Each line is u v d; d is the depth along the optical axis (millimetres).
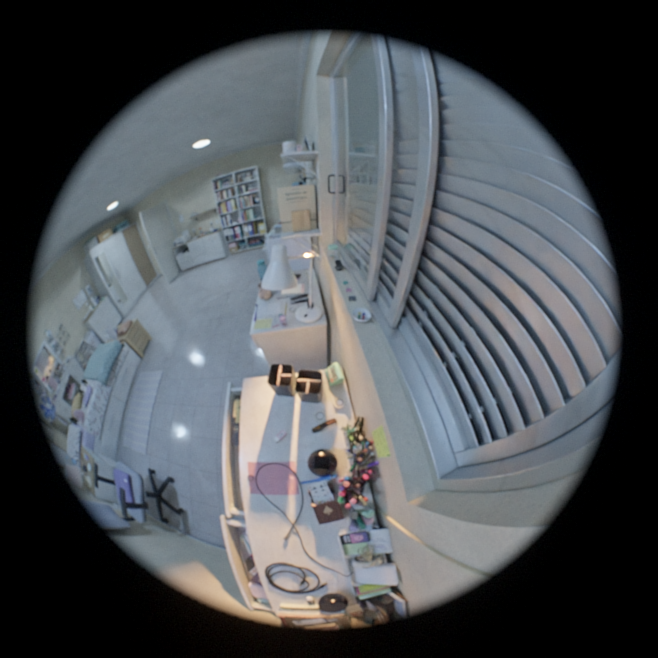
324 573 142
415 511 148
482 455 141
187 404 1261
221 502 698
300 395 562
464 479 126
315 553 215
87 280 1084
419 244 267
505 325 137
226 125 889
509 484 51
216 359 1647
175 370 1518
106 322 1712
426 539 89
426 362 324
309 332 936
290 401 625
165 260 2871
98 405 570
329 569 158
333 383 652
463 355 221
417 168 189
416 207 229
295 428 552
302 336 951
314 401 598
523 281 100
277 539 250
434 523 94
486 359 170
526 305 99
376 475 307
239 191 2722
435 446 230
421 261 300
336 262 689
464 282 204
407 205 257
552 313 63
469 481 115
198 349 1739
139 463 659
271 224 3717
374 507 346
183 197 2457
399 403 326
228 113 619
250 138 1646
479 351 186
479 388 184
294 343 985
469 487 110
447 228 208
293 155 524
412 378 336
